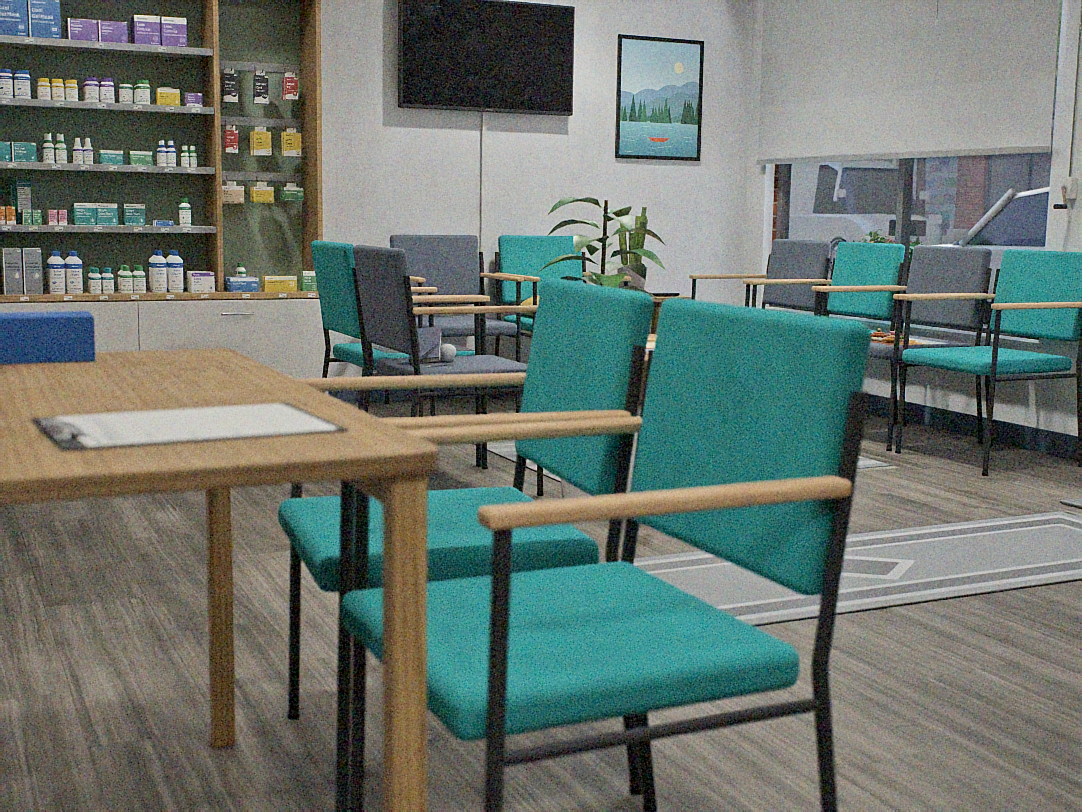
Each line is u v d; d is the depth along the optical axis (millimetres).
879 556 3881
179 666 2877
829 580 1661
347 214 6648
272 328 6182
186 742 2471
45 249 6048
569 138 7112
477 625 1754
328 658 2944
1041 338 5669
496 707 1478
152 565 3679
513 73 6840
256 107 6364
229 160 6345
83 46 5748
